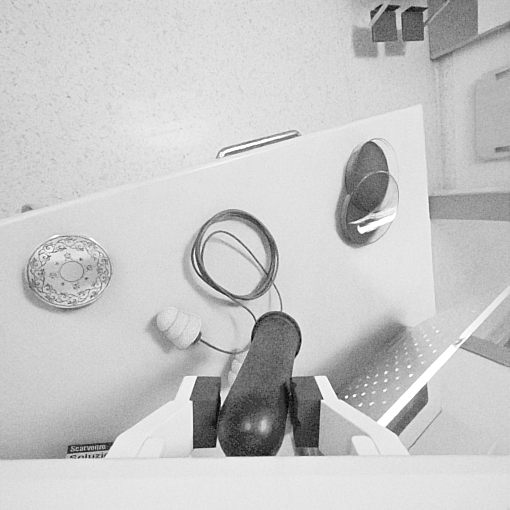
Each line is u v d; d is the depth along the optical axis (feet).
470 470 0.184
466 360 2.148
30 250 0.591
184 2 3.269
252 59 3.808
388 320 1.326
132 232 0.689
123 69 3.059
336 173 1.012
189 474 0.177
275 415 0.279
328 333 1.120
